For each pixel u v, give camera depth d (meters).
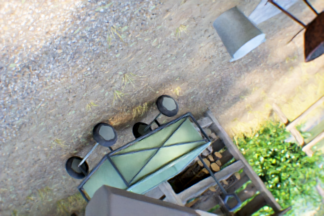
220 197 7.799
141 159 5.405
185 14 4.446
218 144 7.695
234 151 7.587
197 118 7.717
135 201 0.073
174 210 0.074
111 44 4.079
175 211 0.074
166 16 4.252
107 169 5.338
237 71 6.897
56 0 3.151
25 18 3.116
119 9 3.713
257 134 11.053
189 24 4.678
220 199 7.782
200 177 7.277
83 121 5.089
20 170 5.145
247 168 7.544
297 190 10.342
